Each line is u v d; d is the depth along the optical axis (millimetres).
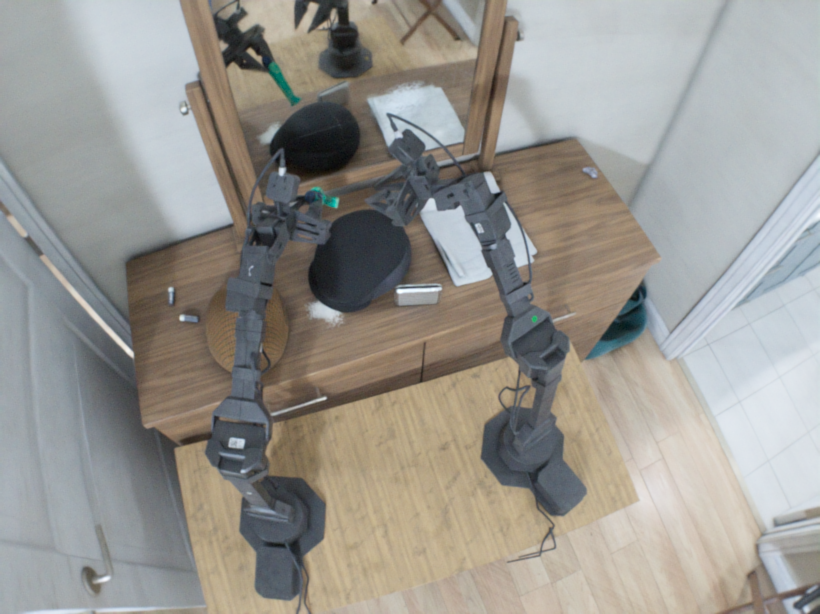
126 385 1599
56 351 1130
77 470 1019
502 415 1288
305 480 1214
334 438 1266
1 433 768
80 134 964
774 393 2040
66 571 787
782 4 1062
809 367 2099
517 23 1041
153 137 1061
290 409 1242
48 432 950
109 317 1509
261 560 1069
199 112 970
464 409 1305
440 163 1492
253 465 795
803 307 2266
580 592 1678
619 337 2071
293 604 1068
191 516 1159
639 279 1440
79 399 1186
